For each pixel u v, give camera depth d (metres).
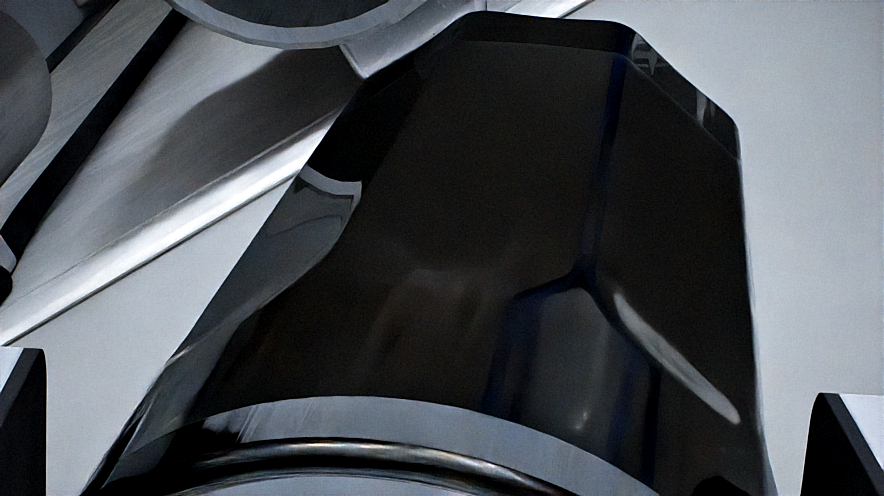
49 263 0.467
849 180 0.406
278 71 0.534
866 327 0.416
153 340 0.420
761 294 0.414
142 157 0.534
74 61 0.938
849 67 0.399
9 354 0.209
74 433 0.427
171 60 0.706
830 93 0.401
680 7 0.396
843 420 0.206
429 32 0.429
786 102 0.401
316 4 0.438
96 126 0.603
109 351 0.421
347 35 0.414
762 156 0.405
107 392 0.424
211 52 0.659
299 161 0.409
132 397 0.424
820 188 0.407
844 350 0.418
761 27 0.397
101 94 0.737
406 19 0.428
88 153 0.588
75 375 0.423
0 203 0.619
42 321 0.419
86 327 0.419
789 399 0.421
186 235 0.413
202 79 0.609
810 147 0.404
